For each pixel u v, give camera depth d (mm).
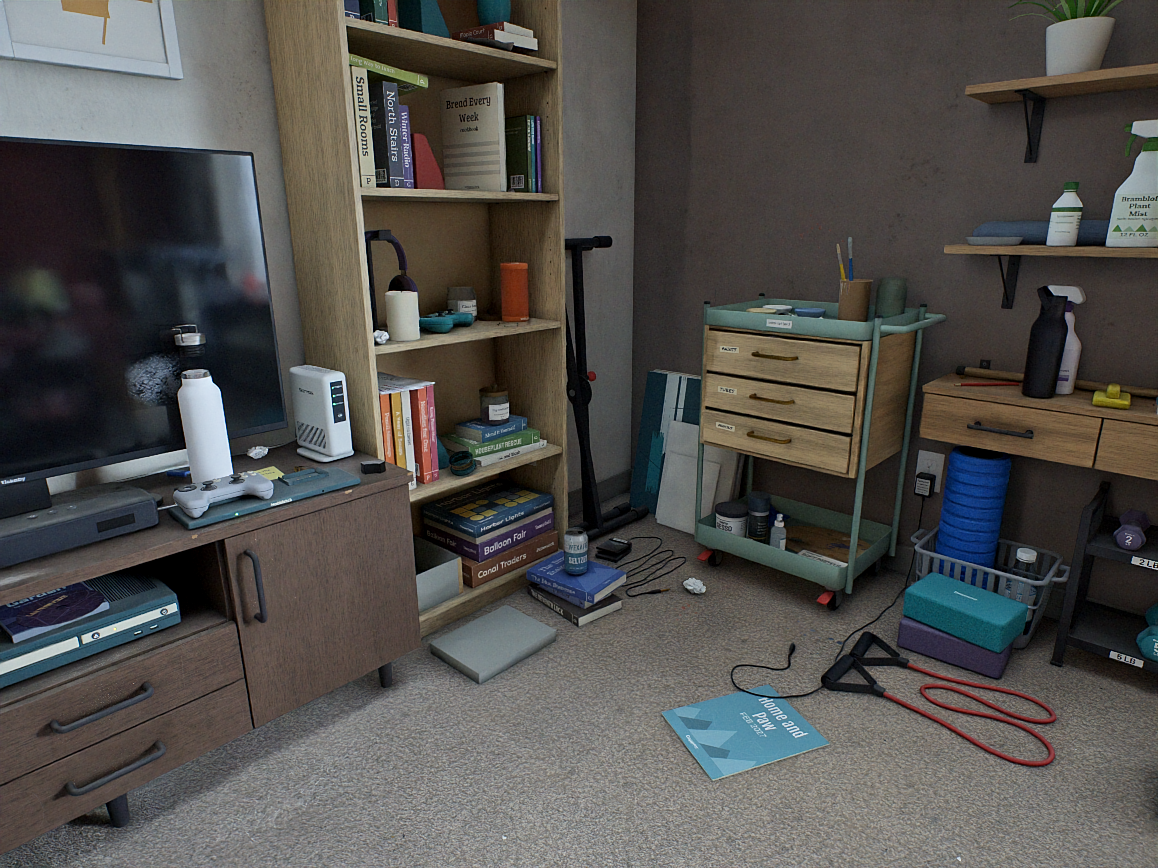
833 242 2115
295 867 1190
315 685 1441
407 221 1890
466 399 2149
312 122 1511
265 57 1584
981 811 1295
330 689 1469
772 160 2188
